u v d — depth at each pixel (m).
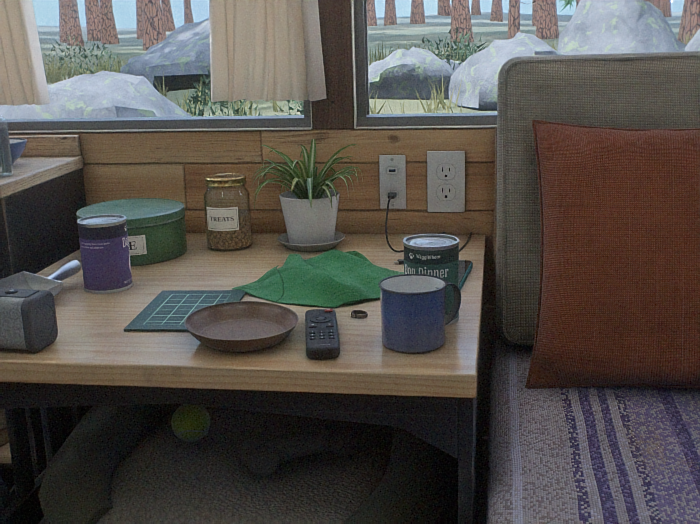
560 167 1.374
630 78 1.429
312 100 1.671
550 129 1.407
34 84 1.746
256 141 1.743
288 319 1.220
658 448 1.166
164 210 1.604
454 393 1.063
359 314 1.279
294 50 1.651
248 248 1.668
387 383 1.073
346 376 1.079
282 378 1.092
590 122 1.442
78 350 1.172
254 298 1.368
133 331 1.238
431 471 1.380
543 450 1.180
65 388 1.167
